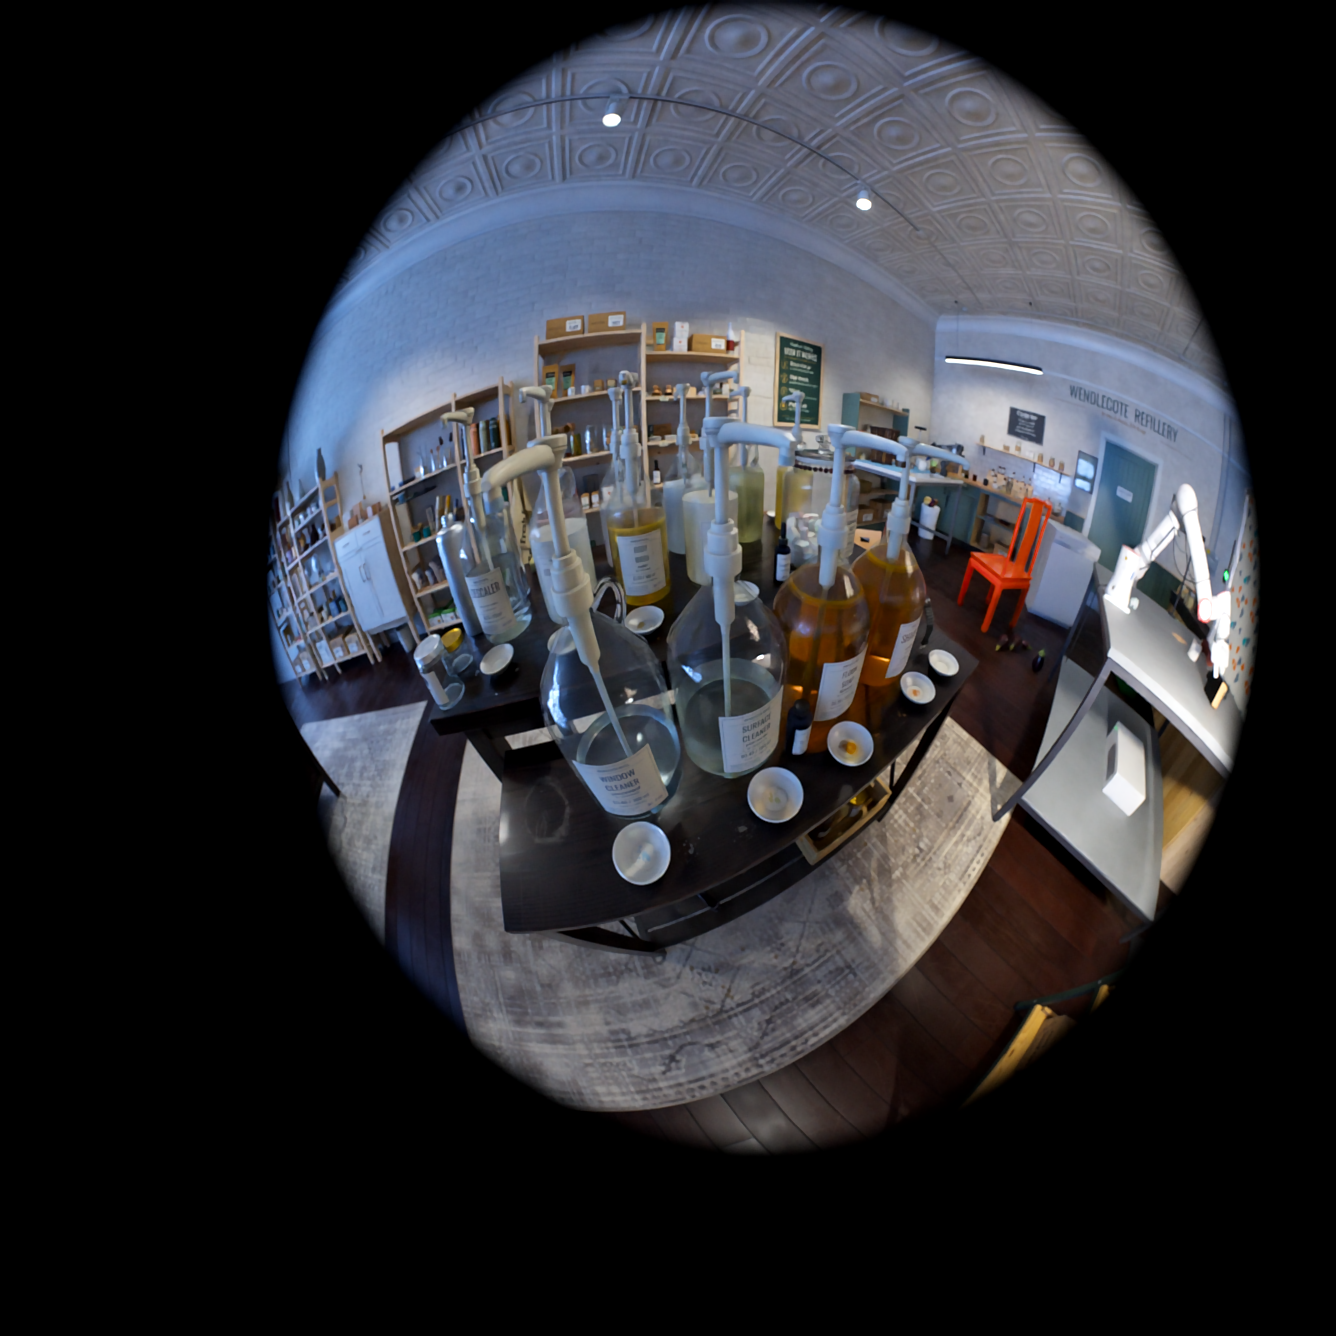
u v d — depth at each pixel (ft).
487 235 2.188
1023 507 5.034
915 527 14.233
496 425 4.401
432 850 1.168
